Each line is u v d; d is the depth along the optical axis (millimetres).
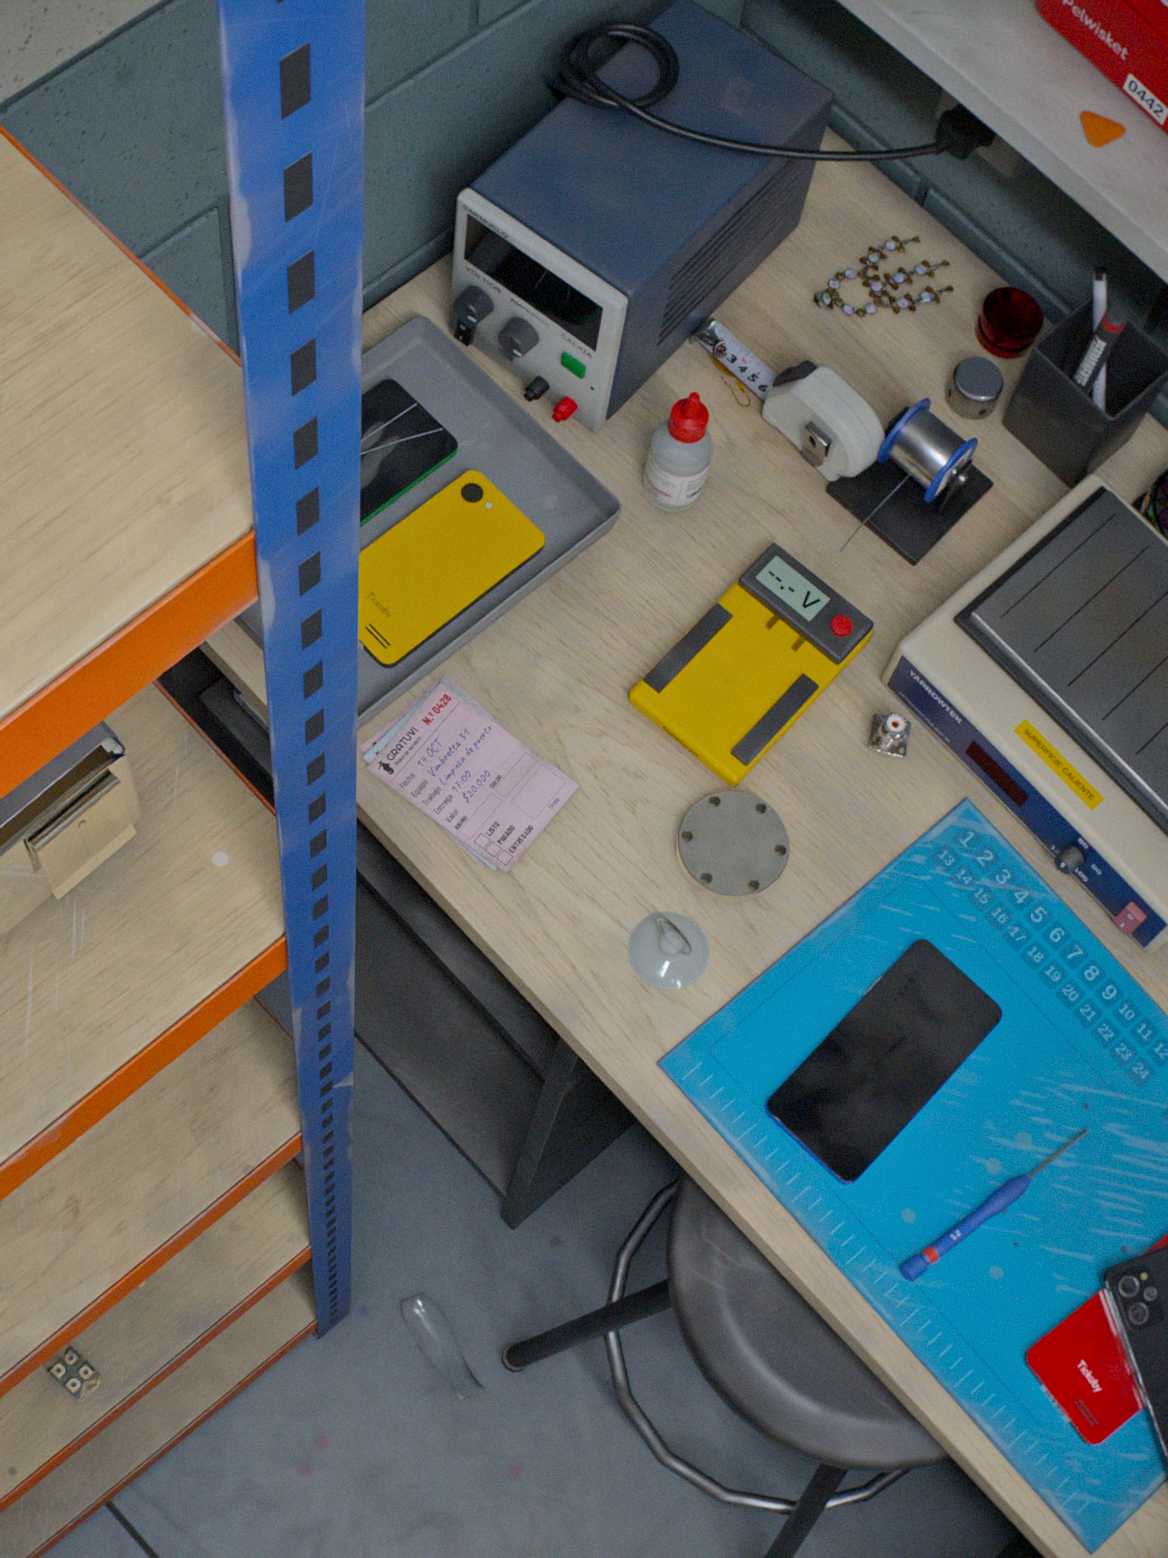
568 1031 1368
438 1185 2120
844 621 1433
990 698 1373
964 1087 1349
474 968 1734
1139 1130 1339
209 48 1181
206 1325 1618
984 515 1493
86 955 965
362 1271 2090
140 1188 1292
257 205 492
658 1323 2073
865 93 1554
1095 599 1380
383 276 1539
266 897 974
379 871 1762
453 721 1434
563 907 1393
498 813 1412
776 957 1382
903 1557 1992
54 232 669
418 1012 2088
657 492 1473
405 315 1546
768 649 1441
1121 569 1388
